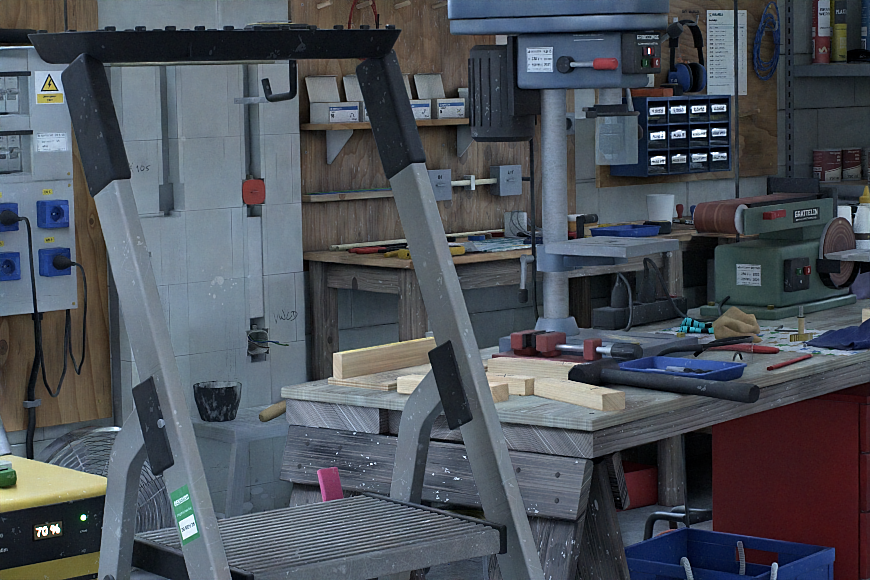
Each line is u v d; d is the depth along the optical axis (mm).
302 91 6310
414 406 2734
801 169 7880
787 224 4651
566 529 3366
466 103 6629
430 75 6622
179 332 5976
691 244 7331
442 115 6527
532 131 4140
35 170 5561
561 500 3357
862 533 4338
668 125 7113
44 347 5787
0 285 5515
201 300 6018
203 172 5995
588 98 7124
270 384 6198
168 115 5957
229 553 2462
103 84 2469
